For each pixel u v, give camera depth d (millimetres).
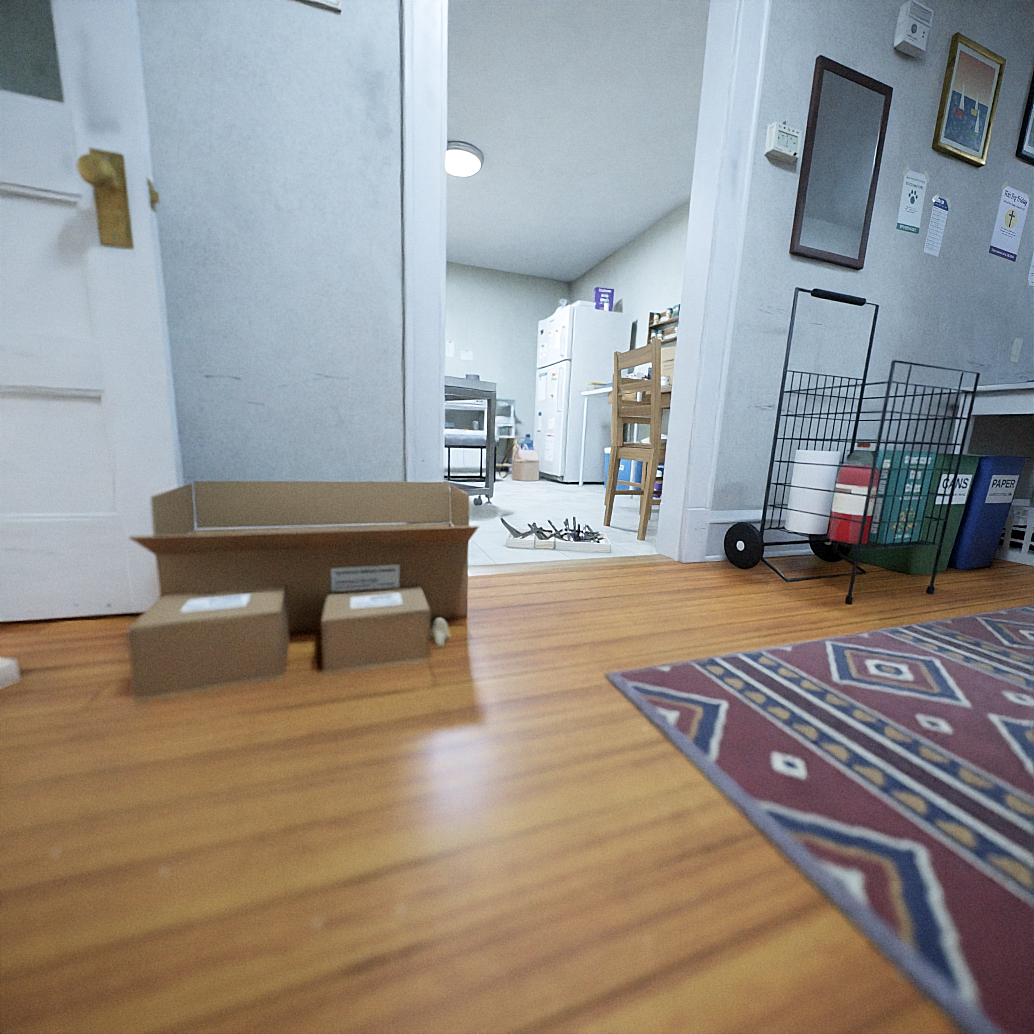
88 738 654
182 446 1144
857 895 463
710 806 577
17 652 884
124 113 893
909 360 1984
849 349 1852
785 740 704
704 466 1691
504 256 5039
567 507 3018
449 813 550
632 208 3886
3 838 494
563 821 545
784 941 423
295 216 1134
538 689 828
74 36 852
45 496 977
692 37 2225
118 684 791
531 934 420
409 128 1156
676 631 1107
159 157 1027
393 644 886
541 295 5697
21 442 948
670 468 1776
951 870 496
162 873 463
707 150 1550
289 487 1175
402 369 1286
